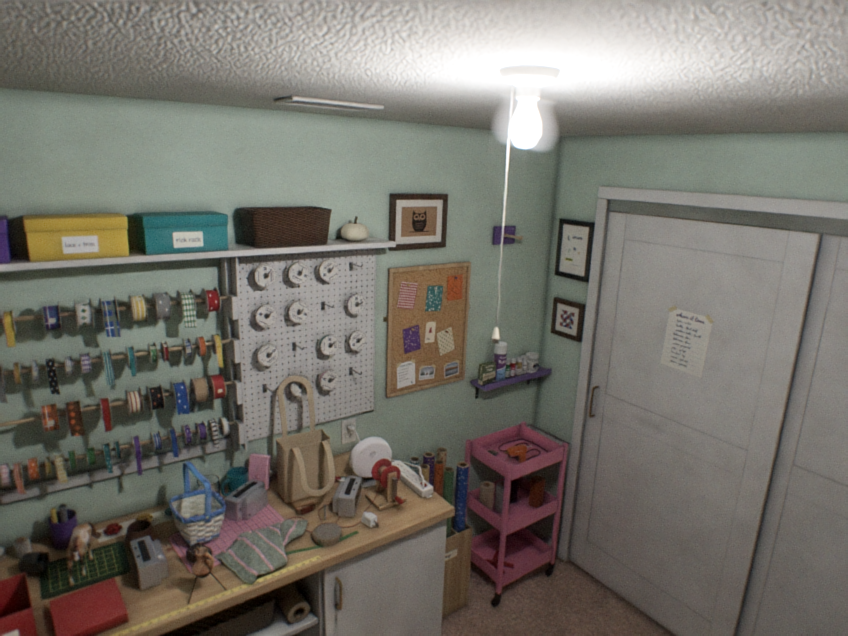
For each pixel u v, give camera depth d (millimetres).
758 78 1000
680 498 2551
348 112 1997
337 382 2308
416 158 2387
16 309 1662
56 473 1823
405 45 867
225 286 1975
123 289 1827
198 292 1973
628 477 2775
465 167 2552
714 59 864
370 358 2452
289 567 1761
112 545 1815
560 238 2919
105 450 1810
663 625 2691
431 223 2491
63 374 1775
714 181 2253
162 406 1881
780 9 594
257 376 2157
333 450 2461
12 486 1753
